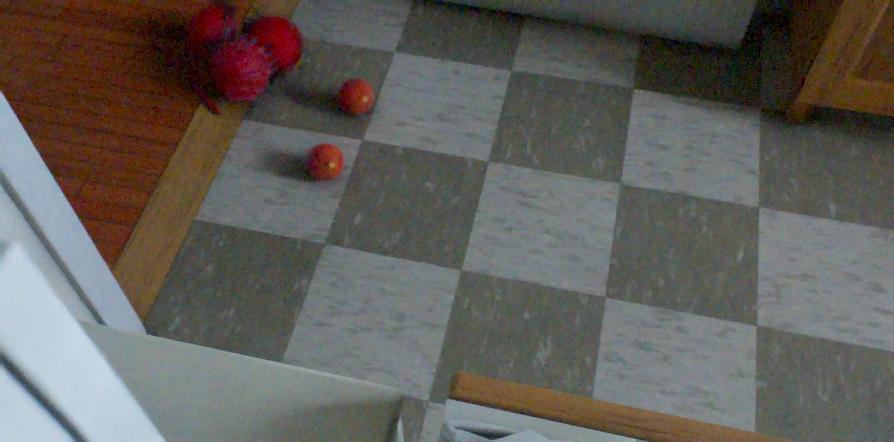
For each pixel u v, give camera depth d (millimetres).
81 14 1876
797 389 1338
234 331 1414
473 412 393
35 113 1707
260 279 1472
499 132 1657
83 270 1179
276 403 429
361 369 1370
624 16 1773
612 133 1650
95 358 158
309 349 1393
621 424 388
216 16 1717
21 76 1768
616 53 1777
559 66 1758
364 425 422
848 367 1358
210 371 440
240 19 1858
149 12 1876
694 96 1703
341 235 1522
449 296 1446
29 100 1728
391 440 421
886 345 1380
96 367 159
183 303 1447
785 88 1711
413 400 1338
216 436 420
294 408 428
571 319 1417
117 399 169
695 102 1694
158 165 1623
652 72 1743
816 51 1478
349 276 1472
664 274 1464
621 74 1742
